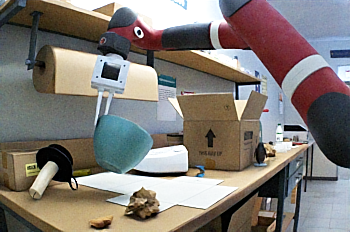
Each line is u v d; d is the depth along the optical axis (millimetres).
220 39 784
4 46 903
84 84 931
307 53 457
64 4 812
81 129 1262
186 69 2060
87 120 1294
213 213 691
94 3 1301
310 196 3611
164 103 1823
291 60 465
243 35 564
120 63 802
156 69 1755
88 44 1287
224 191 835
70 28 1037
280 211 1677
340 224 2414
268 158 1560
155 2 1736
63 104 1174
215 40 795
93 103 1326
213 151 1242
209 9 2407
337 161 422
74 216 584
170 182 976
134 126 755
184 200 746
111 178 1027
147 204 599
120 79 793
